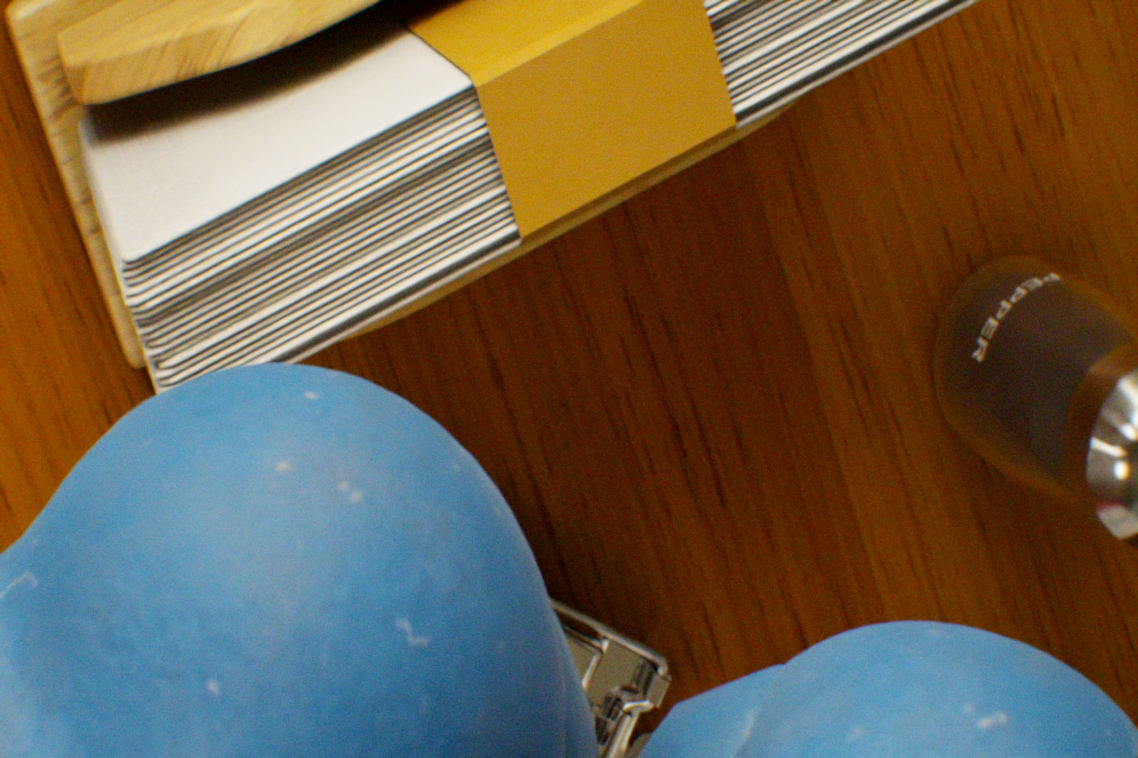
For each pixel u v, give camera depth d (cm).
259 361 37.4
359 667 6.6
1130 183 55.6
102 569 6.8
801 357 54.3
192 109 44.1
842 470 55.1
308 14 41.2
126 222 38.6
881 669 7.4
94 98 43.7
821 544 55.3
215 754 6.6
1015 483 56.4
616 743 54.1
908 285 54.6
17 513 50.2
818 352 54.4
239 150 39.7
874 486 55.4
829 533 55.3
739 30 38.6
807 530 55.2
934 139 54.1
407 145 37.6
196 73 42.2
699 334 53.5
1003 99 54.3
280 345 37.6
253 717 6.6
